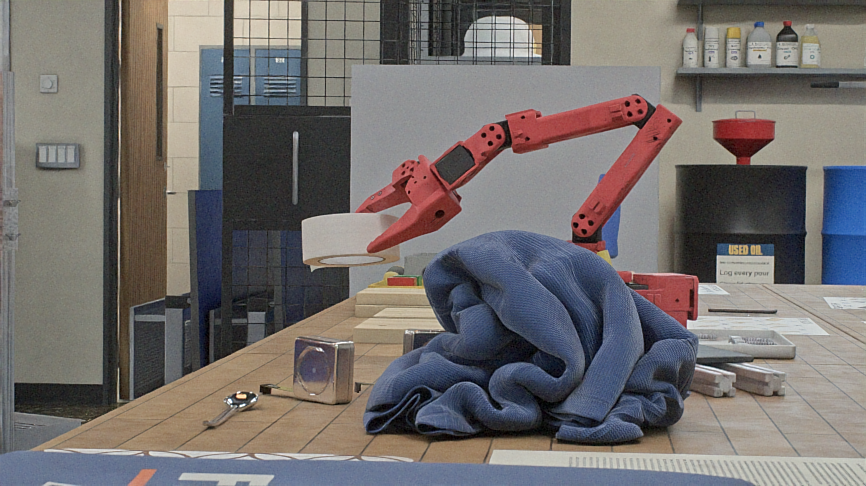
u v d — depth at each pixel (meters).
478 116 3.523
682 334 1.295
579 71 3.502
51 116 8.395
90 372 8.417
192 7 10.041
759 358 1.846
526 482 0.715
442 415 1.238
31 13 8.388
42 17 8.384
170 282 10.101
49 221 8.412
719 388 1.503
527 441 1.234
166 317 5.528
